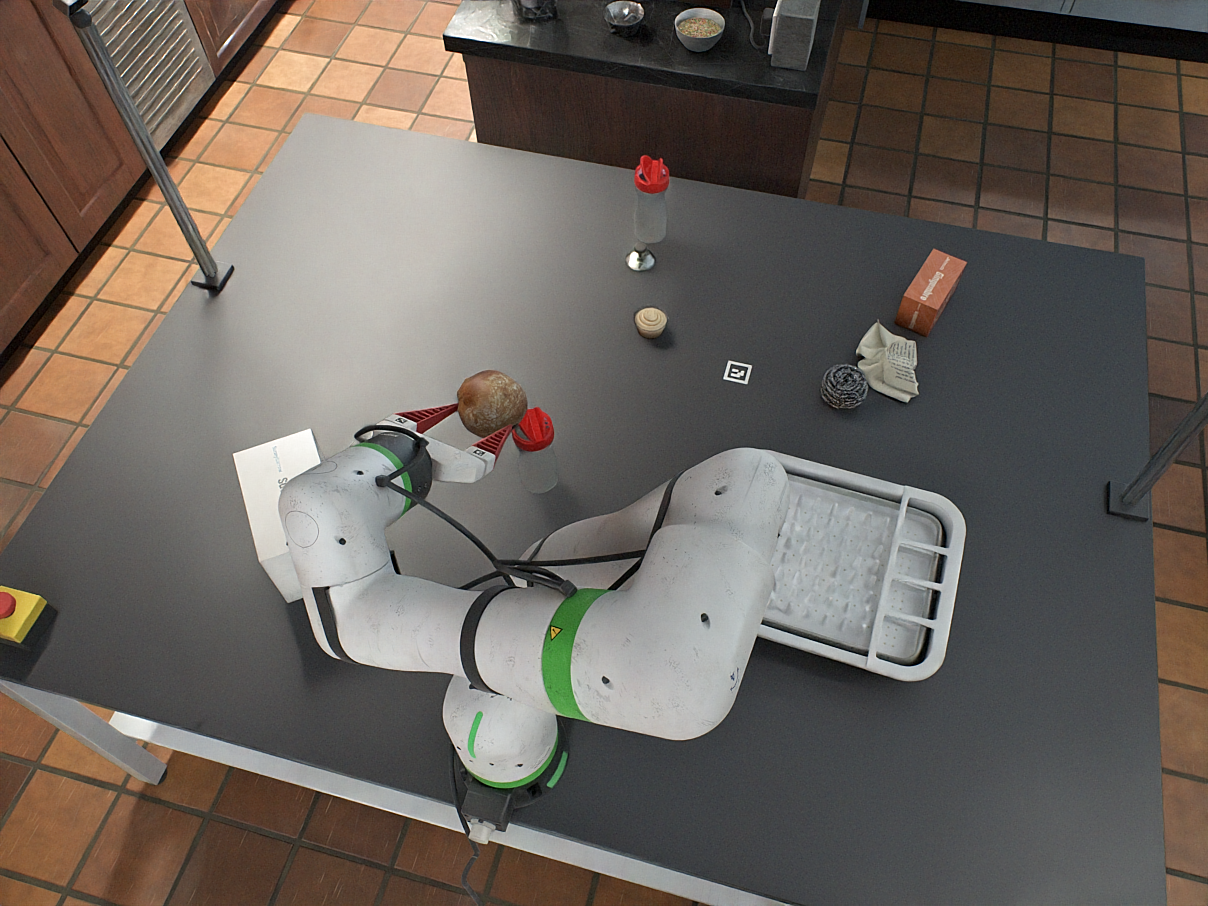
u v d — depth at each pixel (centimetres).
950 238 191.4
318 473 106.8
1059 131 318.7
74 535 157.8
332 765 137.0
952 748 137.1
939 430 166.6
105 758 211.6
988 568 152.3
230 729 140.0
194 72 311.9
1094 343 176.5
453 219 196.3
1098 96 328.1
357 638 106.0
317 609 108.5
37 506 160.9
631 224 194.8
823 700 141.1
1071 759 136.1
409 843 201.0
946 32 348.8
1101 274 185.6
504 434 137.8
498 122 217.8
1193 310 276.5
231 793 207.1
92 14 265.8
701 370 174.4
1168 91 329.0
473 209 197.8
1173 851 198.3
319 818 204.0
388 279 187.6
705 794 134.1
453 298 184.7
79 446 167.3
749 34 201.1
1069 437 165.4
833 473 153.6
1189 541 236.6
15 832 203.6
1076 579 151.1
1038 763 135.9
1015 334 177.9
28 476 251.3
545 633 89.9
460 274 188.0
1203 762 207.9
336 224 195.9
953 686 142.0
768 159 206.5
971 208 300.1
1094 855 129.3
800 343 177.5
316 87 336.8
